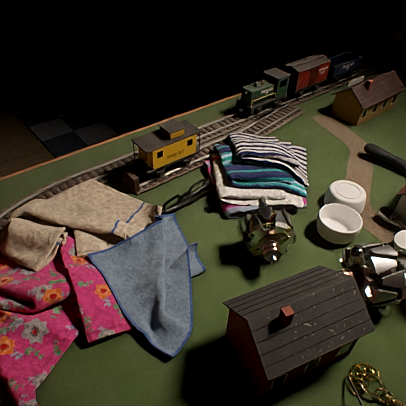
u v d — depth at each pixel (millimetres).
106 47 3426
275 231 644
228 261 688
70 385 520
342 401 518
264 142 866
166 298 624
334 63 1245
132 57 3283
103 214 699
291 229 665
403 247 704
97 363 543
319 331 491
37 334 554
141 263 668
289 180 793
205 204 798
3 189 809
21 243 647
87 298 585
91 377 529
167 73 3059
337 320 501
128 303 606
